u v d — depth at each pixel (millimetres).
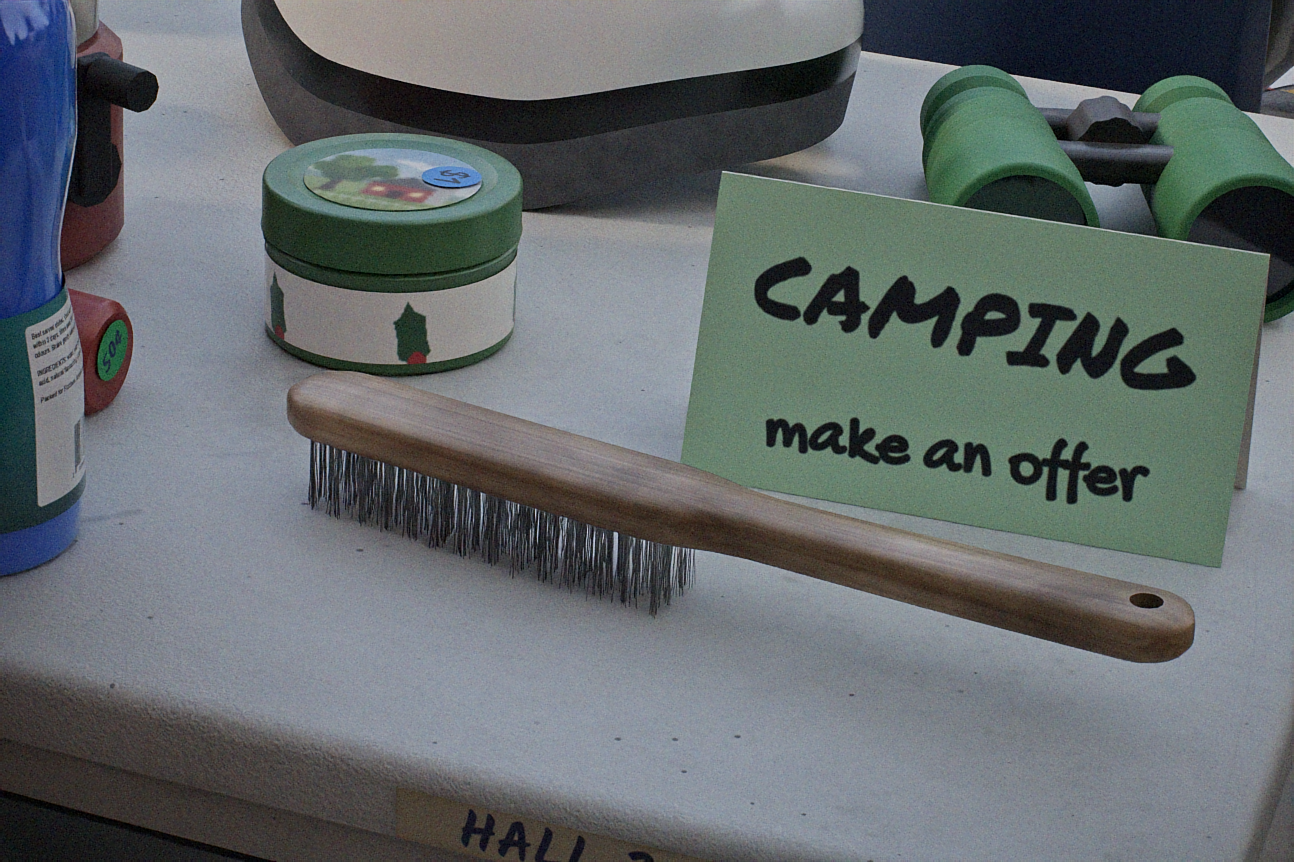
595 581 857
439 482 872
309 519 891
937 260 913
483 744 781
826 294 921
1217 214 1056
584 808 761
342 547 876
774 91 1120
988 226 909
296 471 920
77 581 847
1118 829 759
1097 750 795
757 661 829
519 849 768
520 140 1119
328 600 847
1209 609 870
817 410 922
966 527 911
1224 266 892
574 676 816
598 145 1116
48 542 851
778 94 1122
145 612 834
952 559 807
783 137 1136
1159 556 898
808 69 1126
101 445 928
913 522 912
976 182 1043
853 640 843
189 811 804
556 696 806
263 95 1190
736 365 928
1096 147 1100
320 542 878
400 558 872
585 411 971
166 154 1163
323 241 973
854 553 813
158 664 808
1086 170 1097
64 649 812
